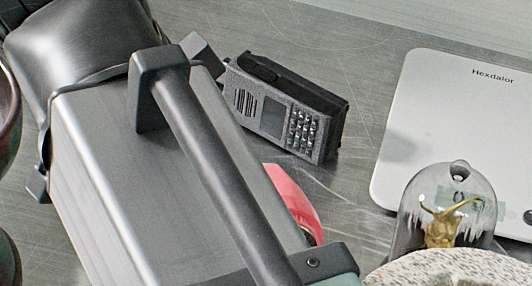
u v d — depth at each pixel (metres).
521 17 1.252
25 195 1.017
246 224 0.476
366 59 1.227
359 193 1.098
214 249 0.509
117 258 0.515
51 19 0.581
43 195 0.721
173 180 0.526
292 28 1.236
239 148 0.546
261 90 1.083
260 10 1.245
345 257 0.512
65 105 0.537
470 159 1.132
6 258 0.928
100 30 0.572
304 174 1.100
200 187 0.527
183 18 1.211
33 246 0.983
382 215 1.086
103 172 0.519
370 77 1.209
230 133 0.550
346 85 1.194
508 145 1.156
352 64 1.217
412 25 1.273
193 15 1.217
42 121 0.568
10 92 0.845
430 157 1.123
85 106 0.539
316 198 1.083
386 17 1.270
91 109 0.539
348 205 1.085
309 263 0.505
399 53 1.244
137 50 0.571
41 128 0.557
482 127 1.166
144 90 0.518
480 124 1.168
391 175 1.096
